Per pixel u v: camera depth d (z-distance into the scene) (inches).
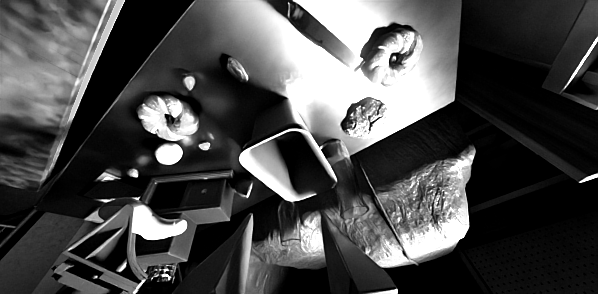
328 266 5.00
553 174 38.70
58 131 12.71
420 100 16.79
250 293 35.12
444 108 51.50
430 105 17.48
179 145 16.11
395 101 16.41
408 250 20.55
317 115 16.22
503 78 18.77
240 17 9.97
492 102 18.15
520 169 42.56
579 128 12.92
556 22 11.28
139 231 10.03
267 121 12.87
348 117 16.66
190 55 10.95
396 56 12.56
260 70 12.42
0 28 8.17
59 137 13.43
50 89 10.56
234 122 15.30
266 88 13.50
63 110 11.65
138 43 31.73
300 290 112.08
